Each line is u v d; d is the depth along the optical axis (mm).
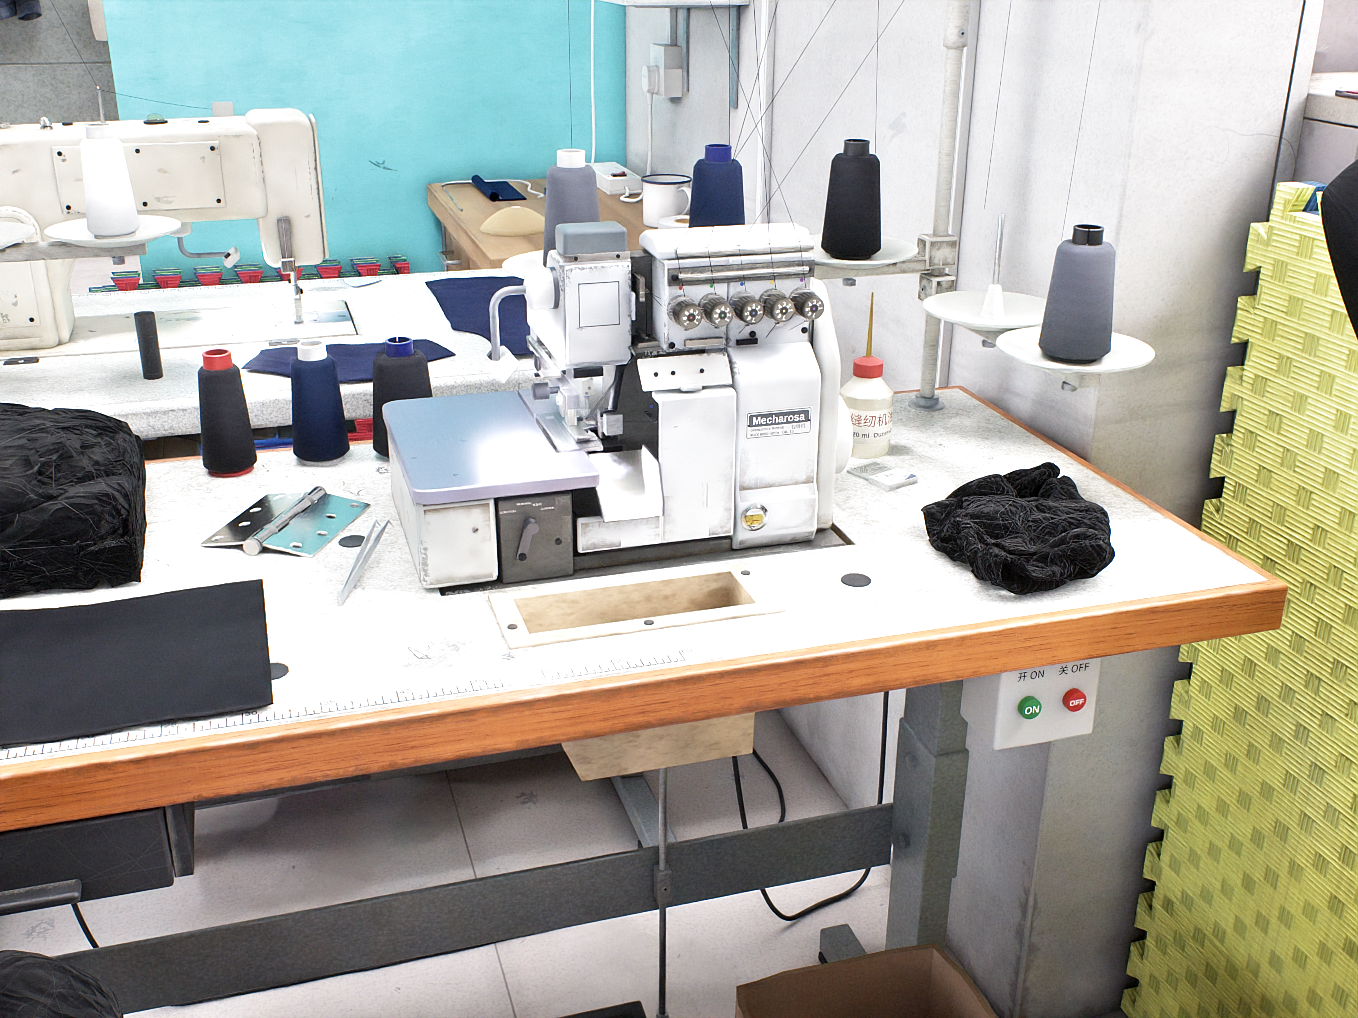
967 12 1353
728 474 1126
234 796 1910
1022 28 1427
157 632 1010
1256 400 1351
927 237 1435
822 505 1188
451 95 2763
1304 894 1363
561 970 1793
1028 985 1665
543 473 1077
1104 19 1293
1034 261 1454
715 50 2319
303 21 2632
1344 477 1252
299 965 1378
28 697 925
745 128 2224
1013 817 1629
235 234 2738
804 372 1124
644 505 1109
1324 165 1307
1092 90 1323
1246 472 1376
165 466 1329
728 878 1502
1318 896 1344
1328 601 1288
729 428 1110
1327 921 1336
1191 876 1536
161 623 1025
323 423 1316
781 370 1120
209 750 880
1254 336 1344
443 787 2173
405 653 991
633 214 2520
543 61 2792
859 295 1879
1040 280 1447
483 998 1745
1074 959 1672
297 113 1713
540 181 2840
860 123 1817
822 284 1158
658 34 2610
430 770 2126
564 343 1109
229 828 2069
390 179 2788
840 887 1954
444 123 2779
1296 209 1289
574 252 1084
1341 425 1248
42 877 882
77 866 886
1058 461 1362
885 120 1747
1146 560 1149
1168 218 1322
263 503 1235
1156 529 1209
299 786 1935
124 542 1072
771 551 1164
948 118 1392
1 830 859
